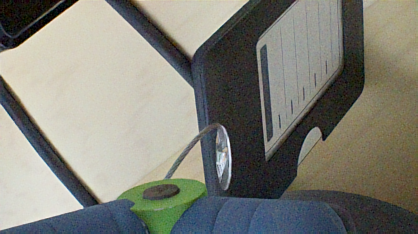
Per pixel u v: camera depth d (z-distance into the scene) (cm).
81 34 34.4
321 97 27.4
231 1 30.7
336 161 31.8
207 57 21.6
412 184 30.9
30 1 22.0
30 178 39.6
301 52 25.9
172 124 34.5
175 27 32.2
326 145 31.7
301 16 25.5
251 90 23.6
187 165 35.1
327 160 32.0
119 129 35.8
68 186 38.0
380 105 30.0
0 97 37.3
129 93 34.7
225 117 22.8
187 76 32.4
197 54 21.6
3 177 40.4
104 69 34.7
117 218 16.7
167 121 34.5
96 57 34.6
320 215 15.9
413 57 28.6
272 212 16.0
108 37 33.9
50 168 37.9
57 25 34.7
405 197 31.2
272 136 25.4
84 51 34.7
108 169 37.2
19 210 41.0
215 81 22.1
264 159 25.0
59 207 39.7
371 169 31.3
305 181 32.9
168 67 33.2
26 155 39.0
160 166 35.8
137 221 16.6
